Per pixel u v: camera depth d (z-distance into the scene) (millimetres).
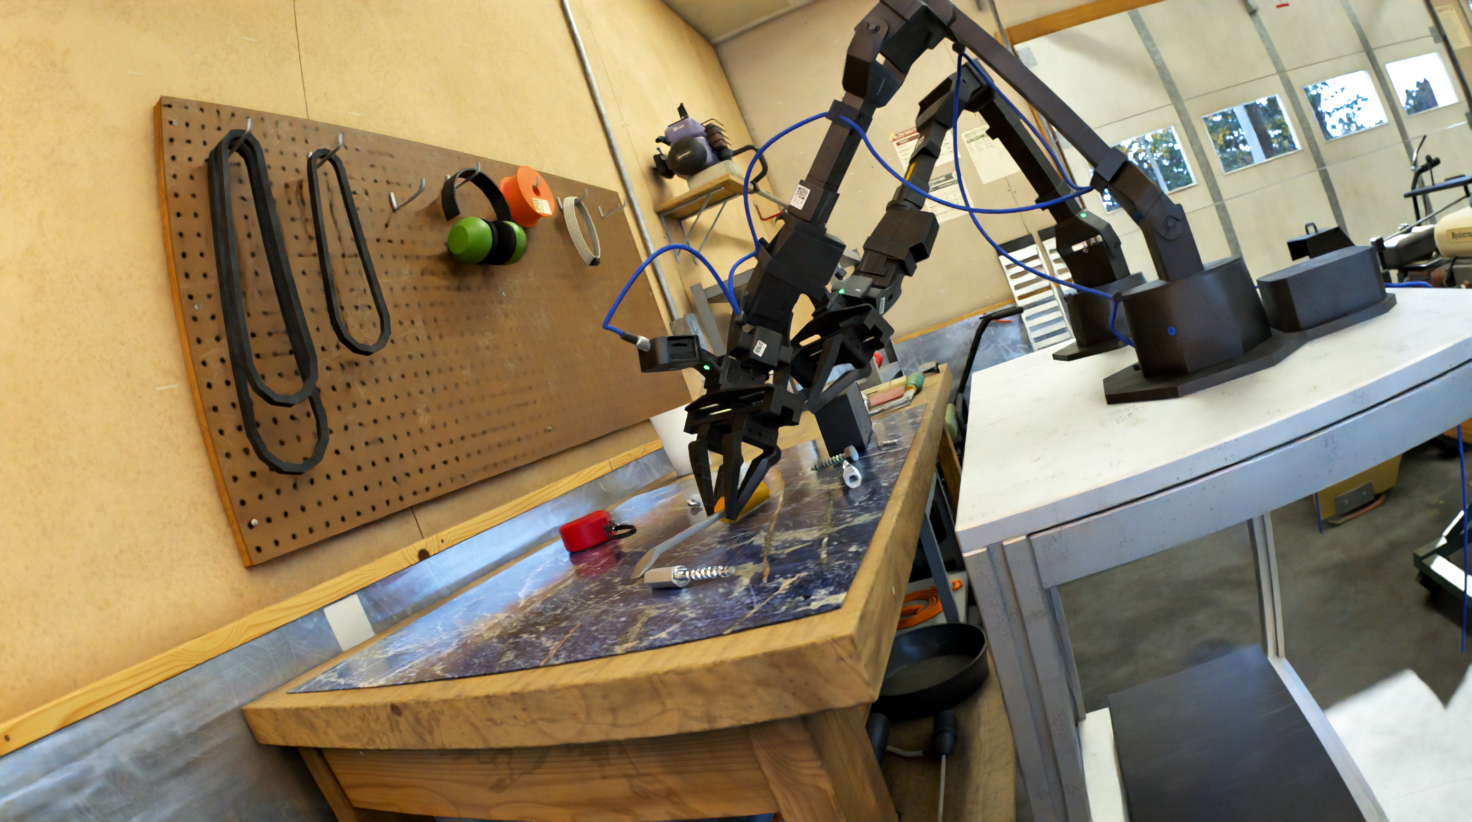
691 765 386
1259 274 2794
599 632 440
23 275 403
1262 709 824
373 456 789
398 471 820
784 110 3491
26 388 396
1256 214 2753
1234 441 334
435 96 1145
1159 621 1671
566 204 1382
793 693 320
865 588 359
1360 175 2500
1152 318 514
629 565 631
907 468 628
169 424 551
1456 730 663
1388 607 1111
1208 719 881
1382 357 319
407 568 774
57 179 446
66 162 457
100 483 458
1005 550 387
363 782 501
